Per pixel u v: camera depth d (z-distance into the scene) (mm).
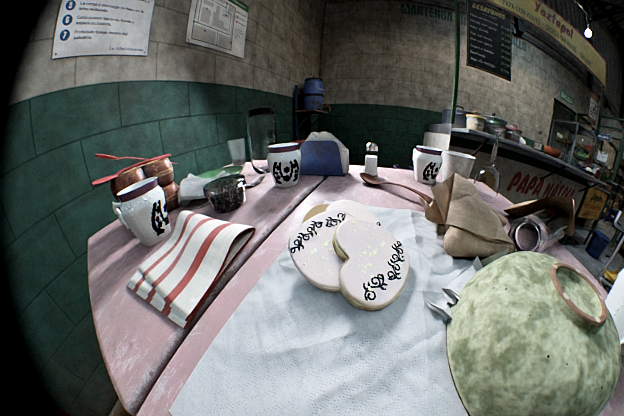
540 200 196
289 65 1354
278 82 1270
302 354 78
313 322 101
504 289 74
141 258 88
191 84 469
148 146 324
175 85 376
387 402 55
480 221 155
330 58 2002
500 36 535
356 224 165
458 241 159
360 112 2334
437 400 52
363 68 2039
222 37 522
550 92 1522
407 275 139
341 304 119
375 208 274
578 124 588
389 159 2589
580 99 1287
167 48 241
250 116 343
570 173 752
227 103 778
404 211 266
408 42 1780
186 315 68
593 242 824
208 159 728
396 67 1979
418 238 199
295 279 135
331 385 63
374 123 2382
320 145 393
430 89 2050
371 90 2174
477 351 60
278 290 121
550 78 1407
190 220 146
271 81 1167
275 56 1098
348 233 153
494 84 1800
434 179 414
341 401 55
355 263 131
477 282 103
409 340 92
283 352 76
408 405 52
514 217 266
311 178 403
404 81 2057
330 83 2179
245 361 63
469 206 163
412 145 2449
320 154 403
